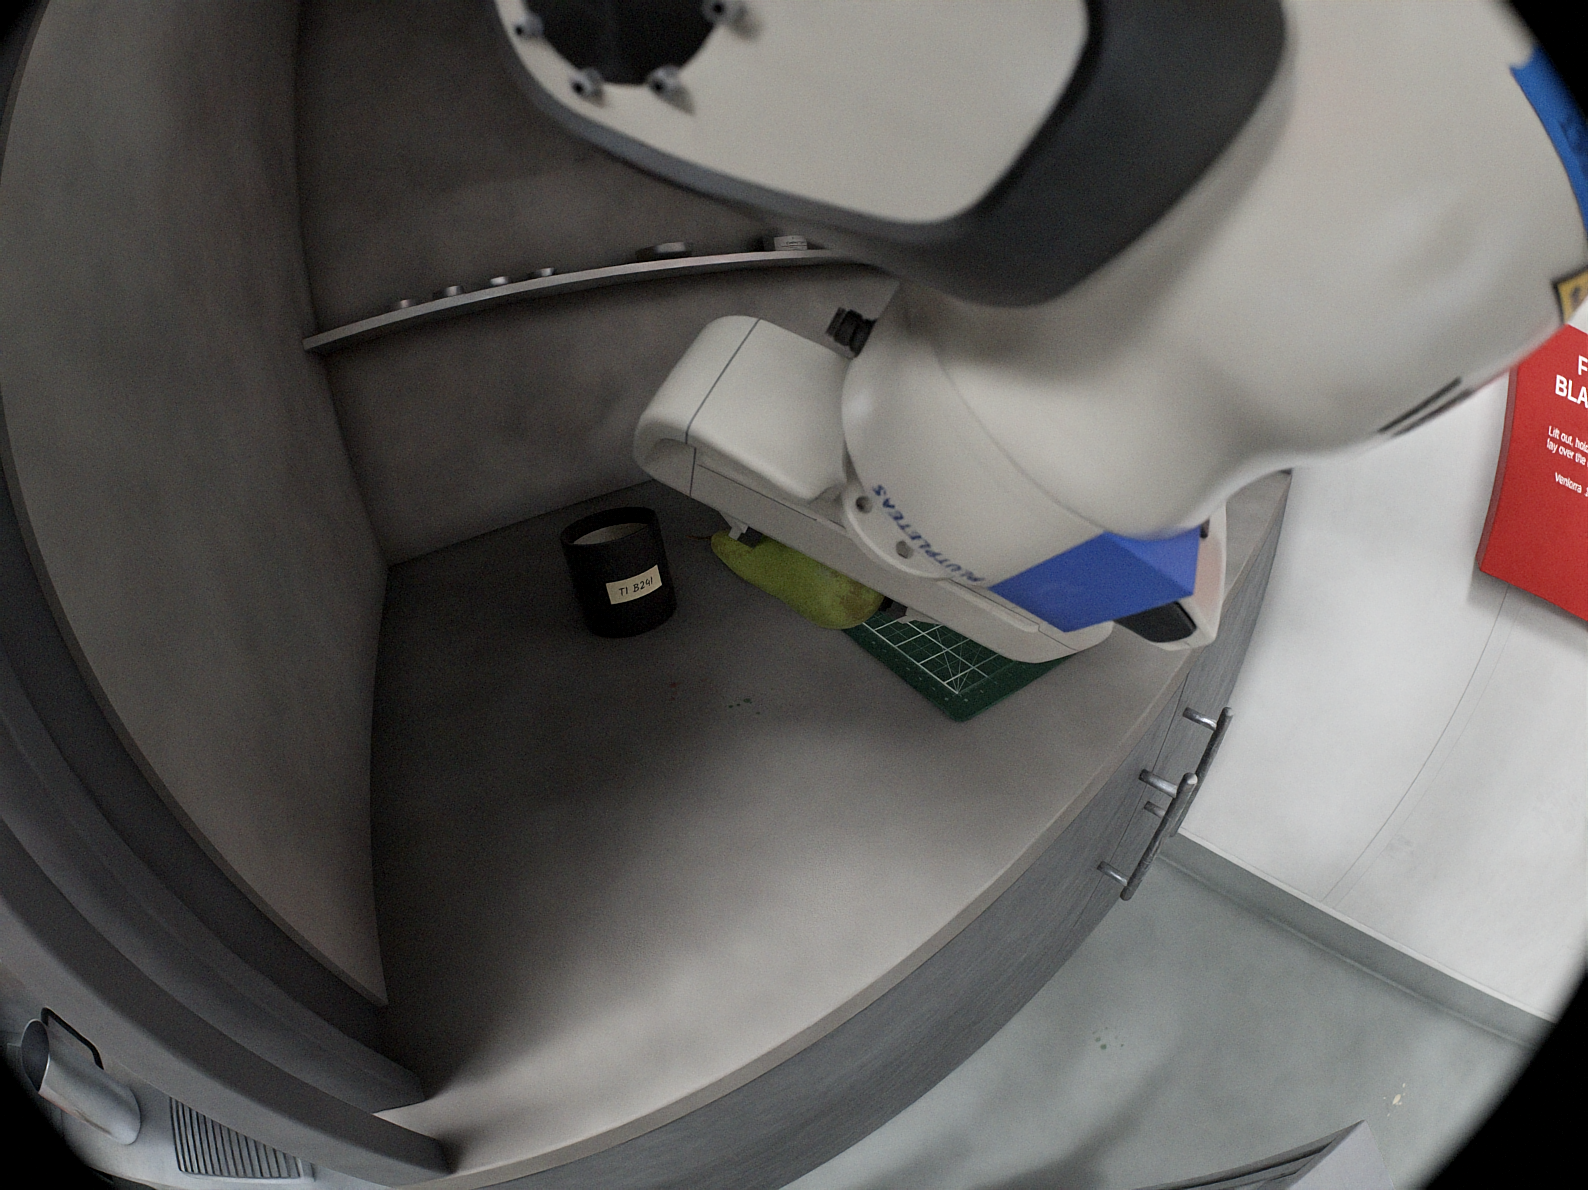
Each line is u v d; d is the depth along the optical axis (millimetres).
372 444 599
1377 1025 298
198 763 117
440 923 197
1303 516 573
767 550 274
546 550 624
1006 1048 650
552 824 258
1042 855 238
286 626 248
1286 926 629
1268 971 567
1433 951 286
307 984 114
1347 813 536
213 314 205
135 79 63
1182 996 615
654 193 700
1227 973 612
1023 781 247
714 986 173
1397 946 372
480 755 311
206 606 160
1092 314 62
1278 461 61
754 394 167
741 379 167
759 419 165
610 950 190
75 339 76
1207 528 121
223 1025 65
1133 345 61
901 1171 473
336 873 182
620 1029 155
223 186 203
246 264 264
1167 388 62
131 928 50
